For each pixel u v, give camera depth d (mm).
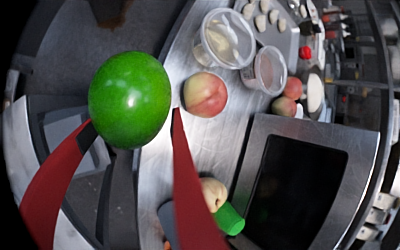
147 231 226
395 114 422
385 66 444
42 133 333
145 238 221
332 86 1054
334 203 181
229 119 340
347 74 2178
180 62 241
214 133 317
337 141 206
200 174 308
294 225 225
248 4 295
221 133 330
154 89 59
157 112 64
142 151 219
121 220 824
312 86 500
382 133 514
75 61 490
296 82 404
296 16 506
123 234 817
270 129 321
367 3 459
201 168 307
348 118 2317
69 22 325
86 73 581
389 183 1462
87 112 515
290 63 484
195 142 289
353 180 169
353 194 161
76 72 518
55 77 384
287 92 420
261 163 319
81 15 386
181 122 68
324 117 926
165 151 248
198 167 302
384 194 396
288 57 479
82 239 107
